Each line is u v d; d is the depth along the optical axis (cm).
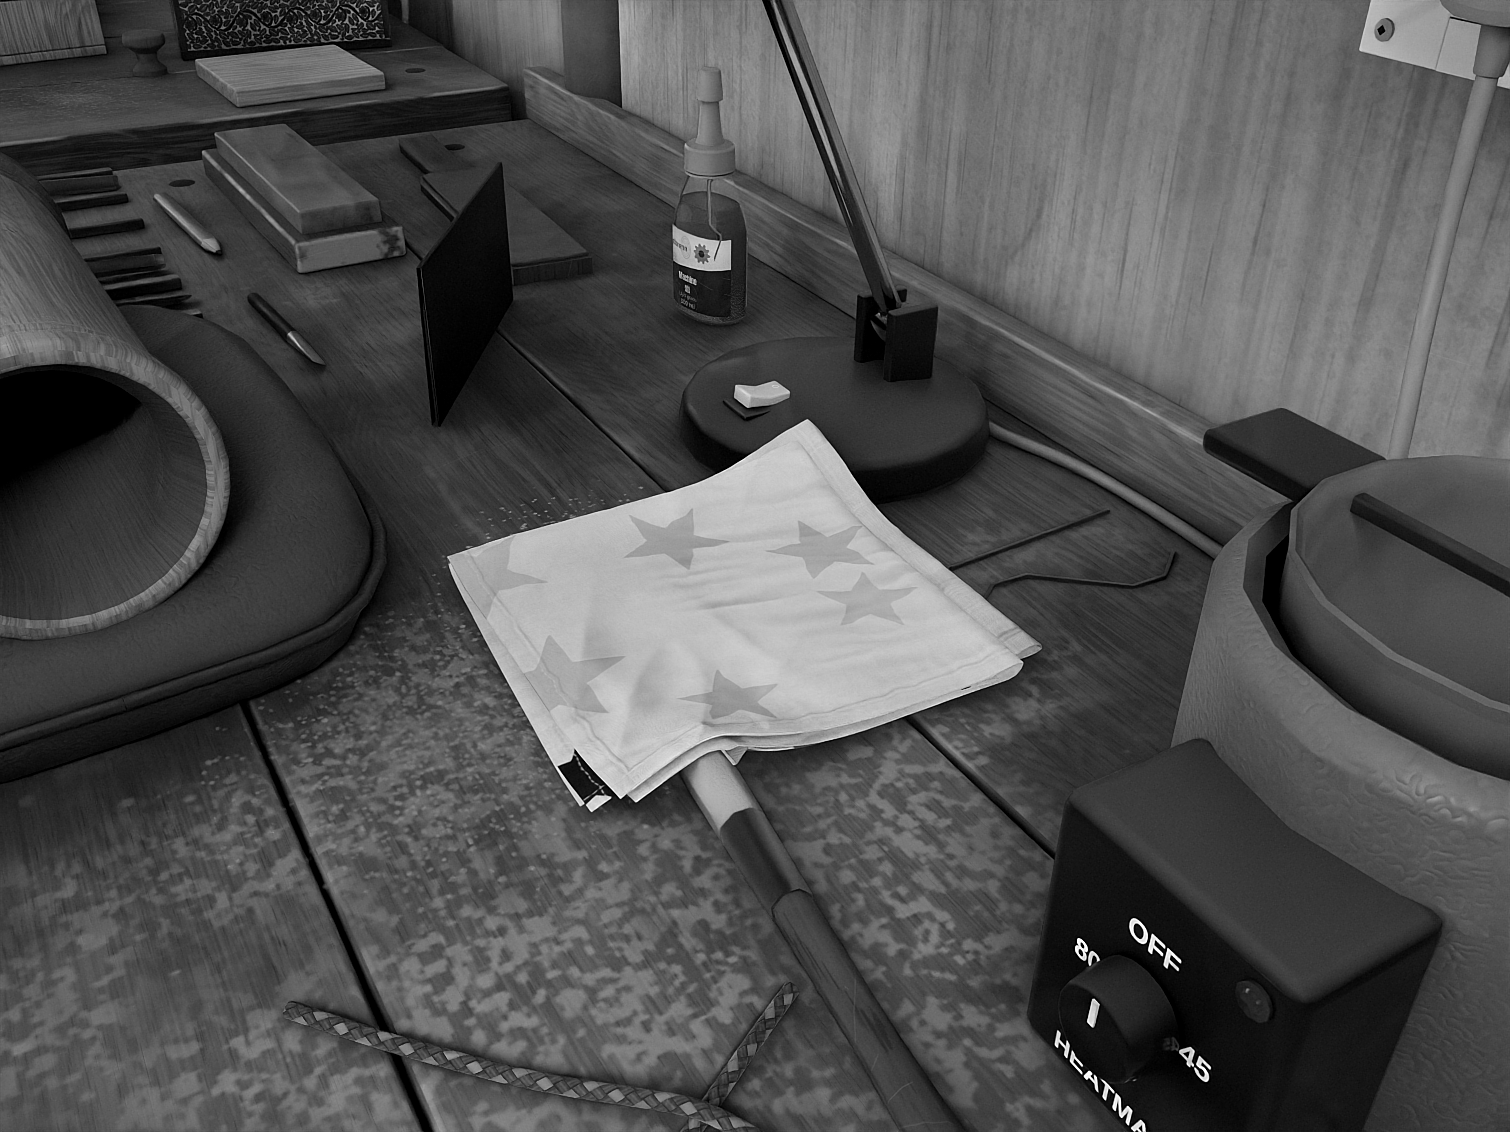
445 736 47.1
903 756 46.6
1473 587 38.3
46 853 42.1
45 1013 37.1
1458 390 49.3
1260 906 28.9
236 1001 37.5
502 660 50.1
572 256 83.4
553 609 52.0
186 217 89.5
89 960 38.6
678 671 48.9
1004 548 57.7
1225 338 58.0
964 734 47.6
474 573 54.0
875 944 39.6
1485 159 46.2
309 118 108.3
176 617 44.9
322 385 70.2
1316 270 53.1
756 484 58.6
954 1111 35.0
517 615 51.8
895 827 43.7
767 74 83.8
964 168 69.9
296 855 42.2
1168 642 52.4
